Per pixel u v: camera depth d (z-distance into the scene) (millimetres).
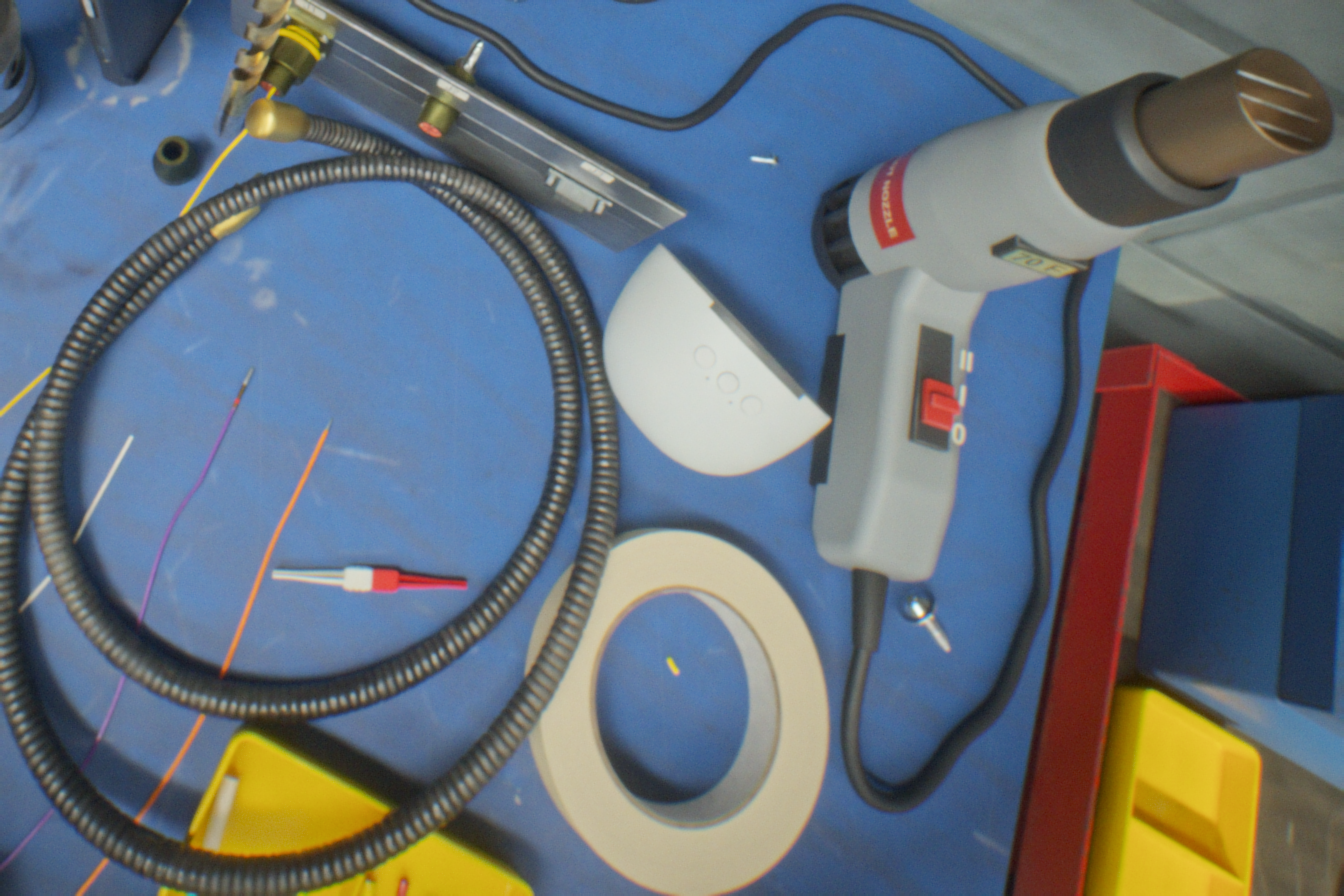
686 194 517
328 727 395
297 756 373
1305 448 590
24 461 402
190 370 438
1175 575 624
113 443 421
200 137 481
